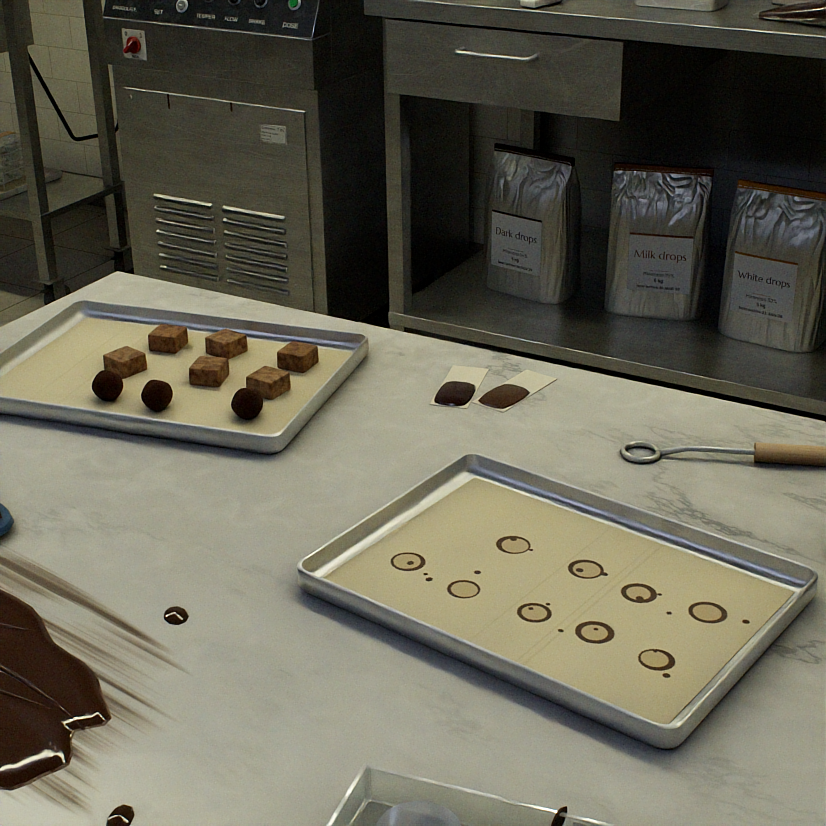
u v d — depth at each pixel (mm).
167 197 3358
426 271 3652
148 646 870
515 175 3175
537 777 757
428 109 3485
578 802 739
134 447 1108
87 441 1118
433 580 923
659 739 769
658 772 759
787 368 2887
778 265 2898
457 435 1117
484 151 3774
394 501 990
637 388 1190
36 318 1350
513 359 1247
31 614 899
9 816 737
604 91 2700
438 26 2824
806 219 2860
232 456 1091
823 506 1009
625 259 3092
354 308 3368
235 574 941
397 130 2999
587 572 929
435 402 1169
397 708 812
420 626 858
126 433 1129
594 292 3281
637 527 977
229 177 3247
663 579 920
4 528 982
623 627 872
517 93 2794
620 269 3105
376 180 3335
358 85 3180
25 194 3763
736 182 3454
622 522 984
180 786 755
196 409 1157
